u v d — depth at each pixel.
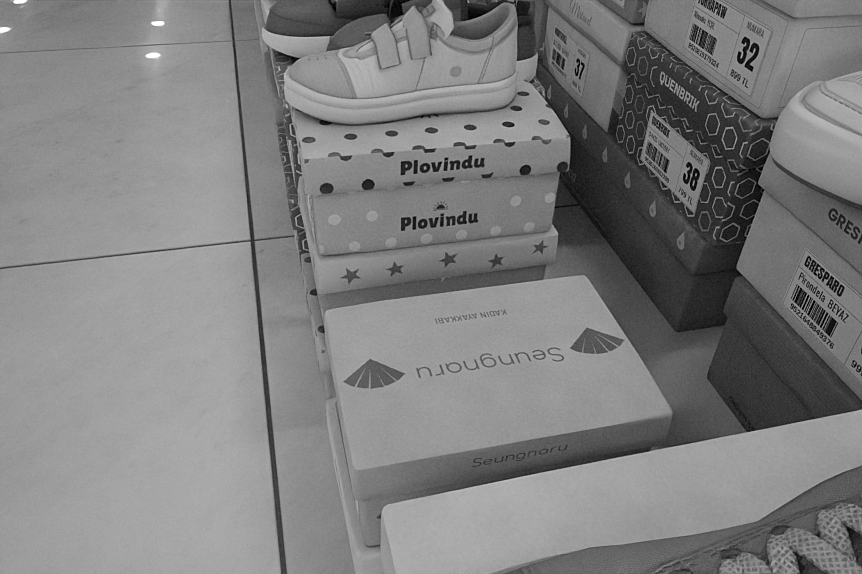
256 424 0.567
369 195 0.458
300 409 0.580
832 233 0.459
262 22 1.020
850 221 0.443
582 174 0.817
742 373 0.571
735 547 0.186
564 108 0.831
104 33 1.218
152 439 0.552
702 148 0.586
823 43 0.492
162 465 0.533
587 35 0.749
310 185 0.439
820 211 0.467
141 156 0.894
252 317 0.665
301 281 0.710
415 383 0.394
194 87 1.060
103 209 0.798
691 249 0.615
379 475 0.354
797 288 0.501
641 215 0.701
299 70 0.455
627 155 0.710
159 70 1.104
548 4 0.830
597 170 0.780
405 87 0.459
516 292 0.459
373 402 0.382
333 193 0.450
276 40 0.657
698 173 0.595
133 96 1.028
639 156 0.686
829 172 0.406
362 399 0.383
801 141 0.413
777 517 0.192
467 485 0.385
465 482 0.383
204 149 0.913
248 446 0.549
